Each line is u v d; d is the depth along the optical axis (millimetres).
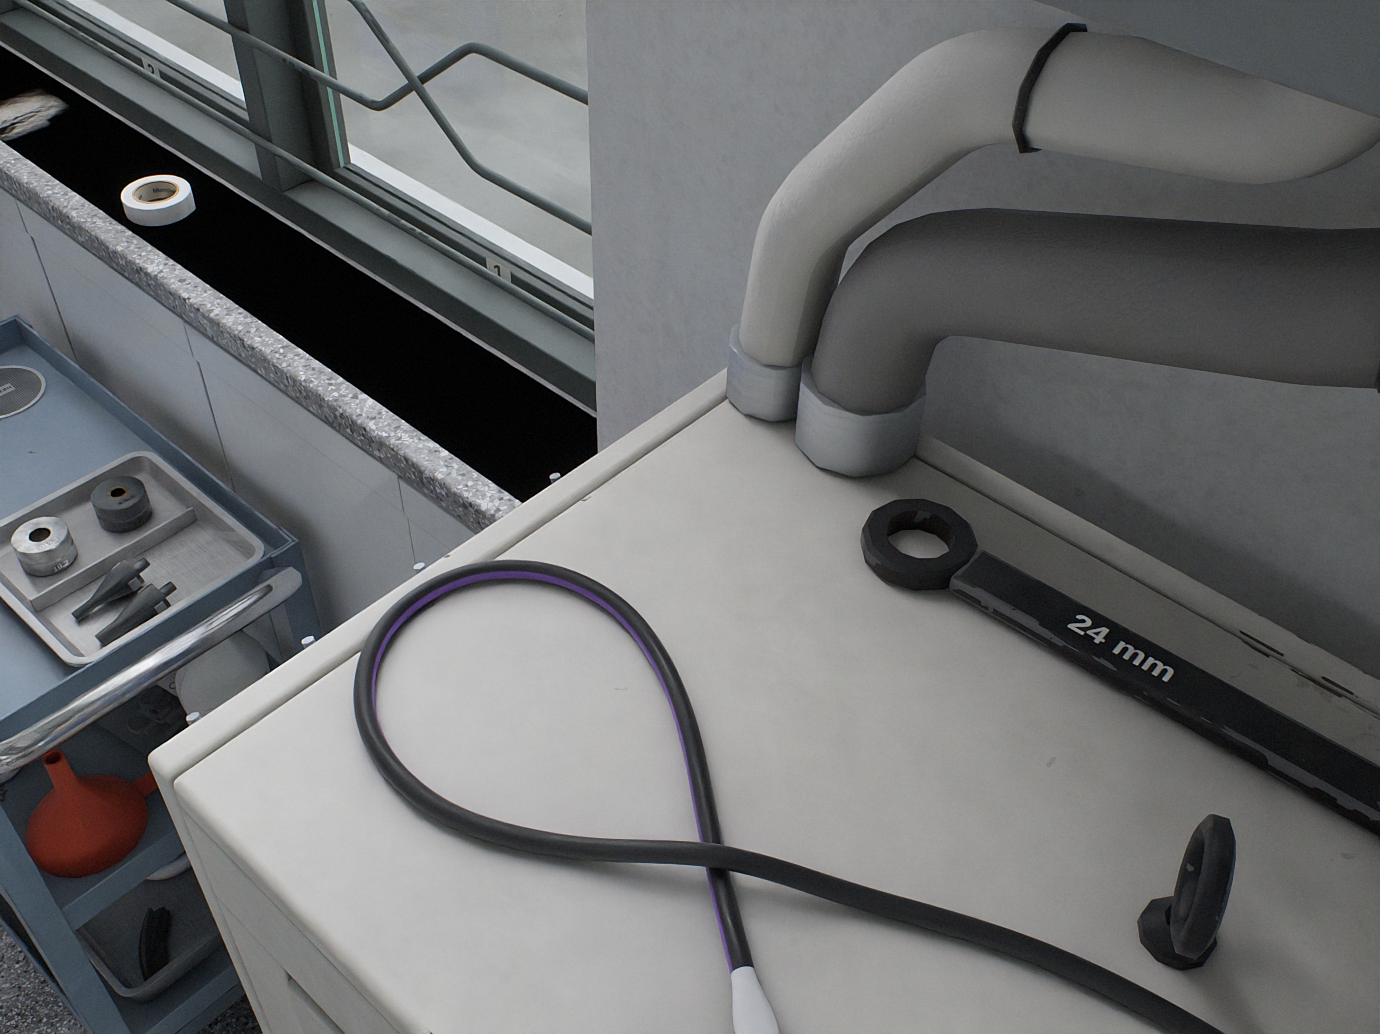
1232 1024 406
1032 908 432
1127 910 433
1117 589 537
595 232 751
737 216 666
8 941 1734
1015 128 424
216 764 465
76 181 1282
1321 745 470
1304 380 408
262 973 527
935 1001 409
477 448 1015
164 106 1332
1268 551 552
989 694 496
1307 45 267
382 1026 422
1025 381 594
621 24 654
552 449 1016
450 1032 398
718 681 497
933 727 484
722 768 469
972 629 519
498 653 504
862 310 518
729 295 701
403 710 484
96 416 1417
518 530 553
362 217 1192
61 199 1258
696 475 580
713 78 630
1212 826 399
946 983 413
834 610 525
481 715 483
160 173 1296
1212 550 571
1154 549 592
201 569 1256
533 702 488
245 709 482
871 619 522
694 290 718
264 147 1178
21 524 1274
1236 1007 410
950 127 447
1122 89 397
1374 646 540
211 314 1132
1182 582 540
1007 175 546
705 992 409
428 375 1078
